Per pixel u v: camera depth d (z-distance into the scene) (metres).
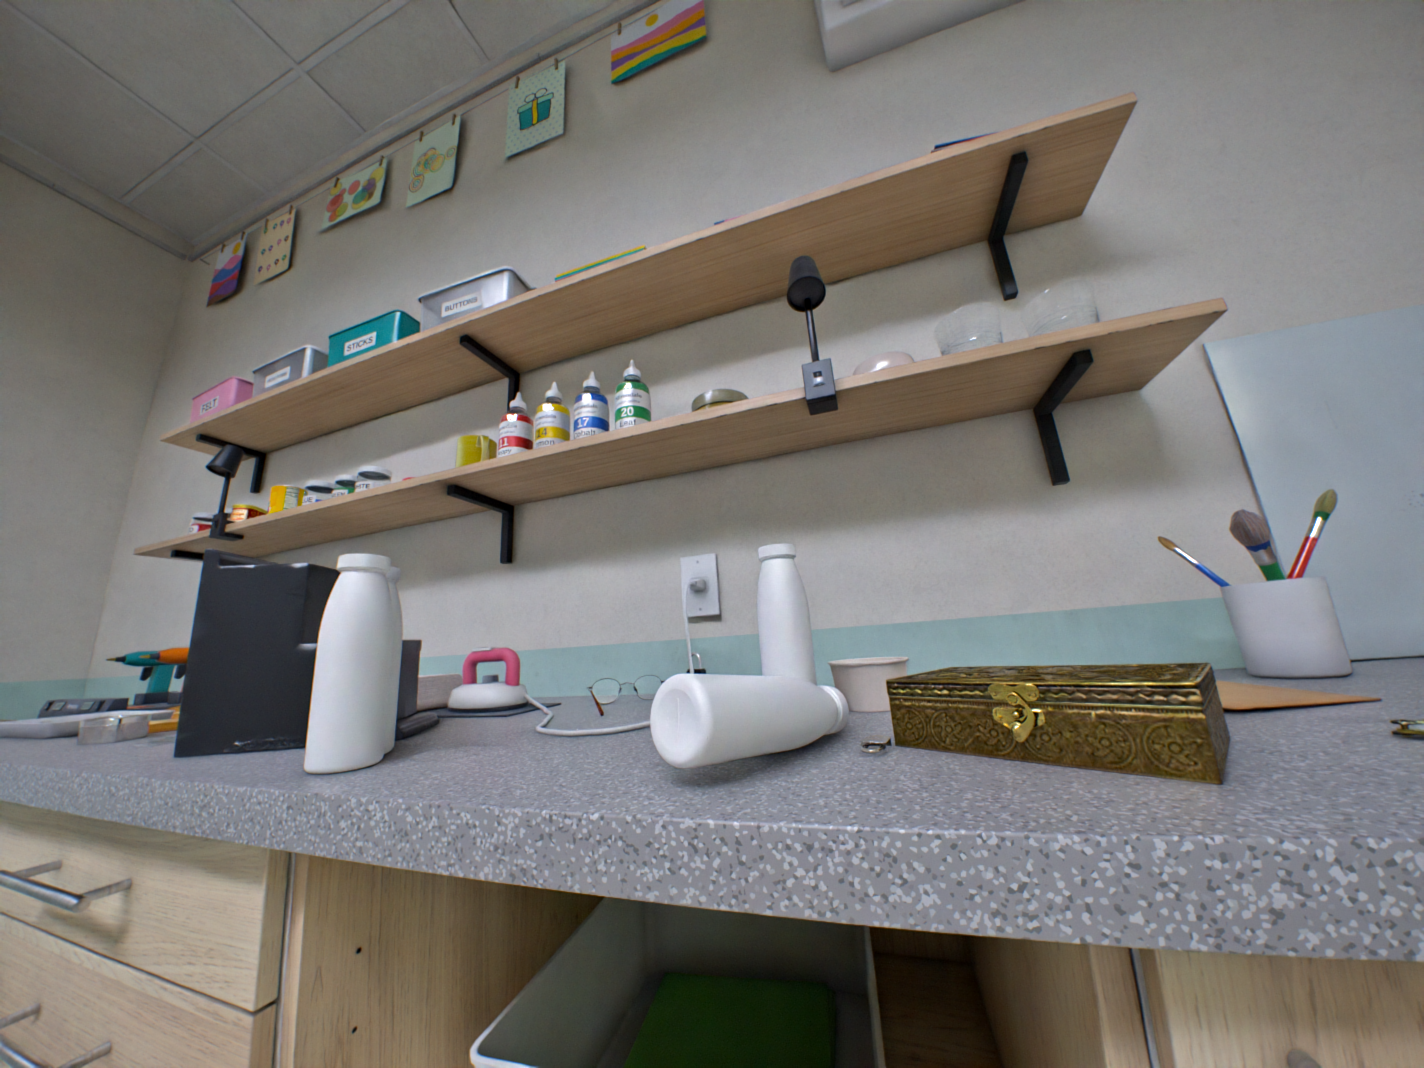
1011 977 0.382
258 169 1.760
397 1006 0.424
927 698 0.326
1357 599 0.577
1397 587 0.565
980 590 0.738
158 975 0.383
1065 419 0.745
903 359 0.700
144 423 1.829
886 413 0.744
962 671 0.373
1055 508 0.725
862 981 0.579
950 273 0.856
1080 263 0.784
